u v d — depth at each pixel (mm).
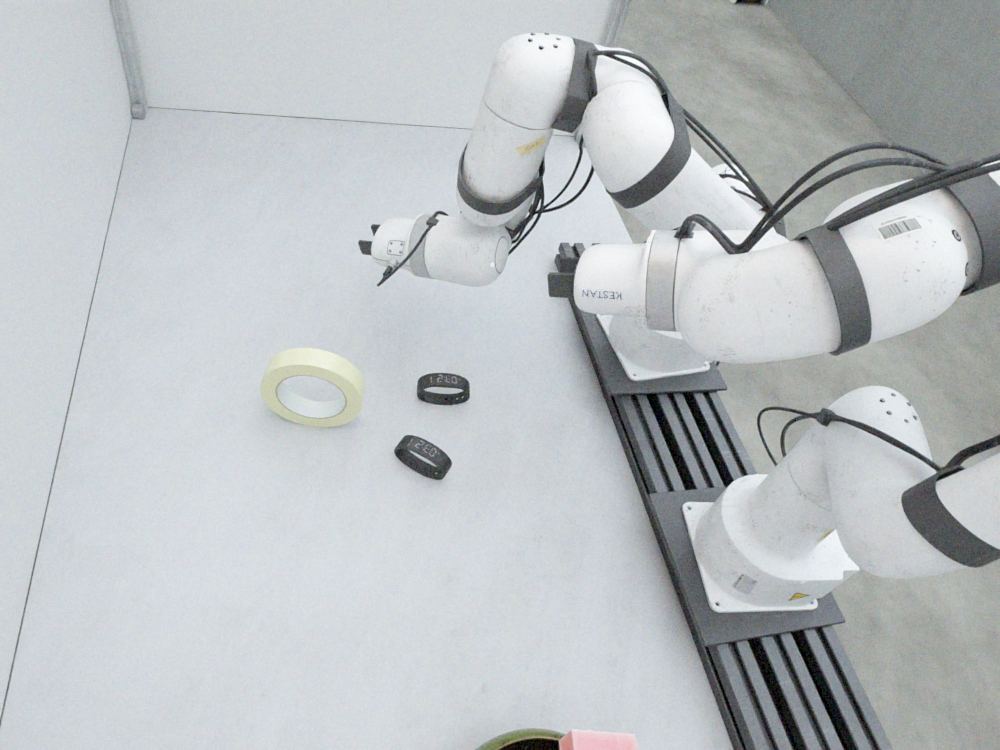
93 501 719
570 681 700
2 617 594
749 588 716
